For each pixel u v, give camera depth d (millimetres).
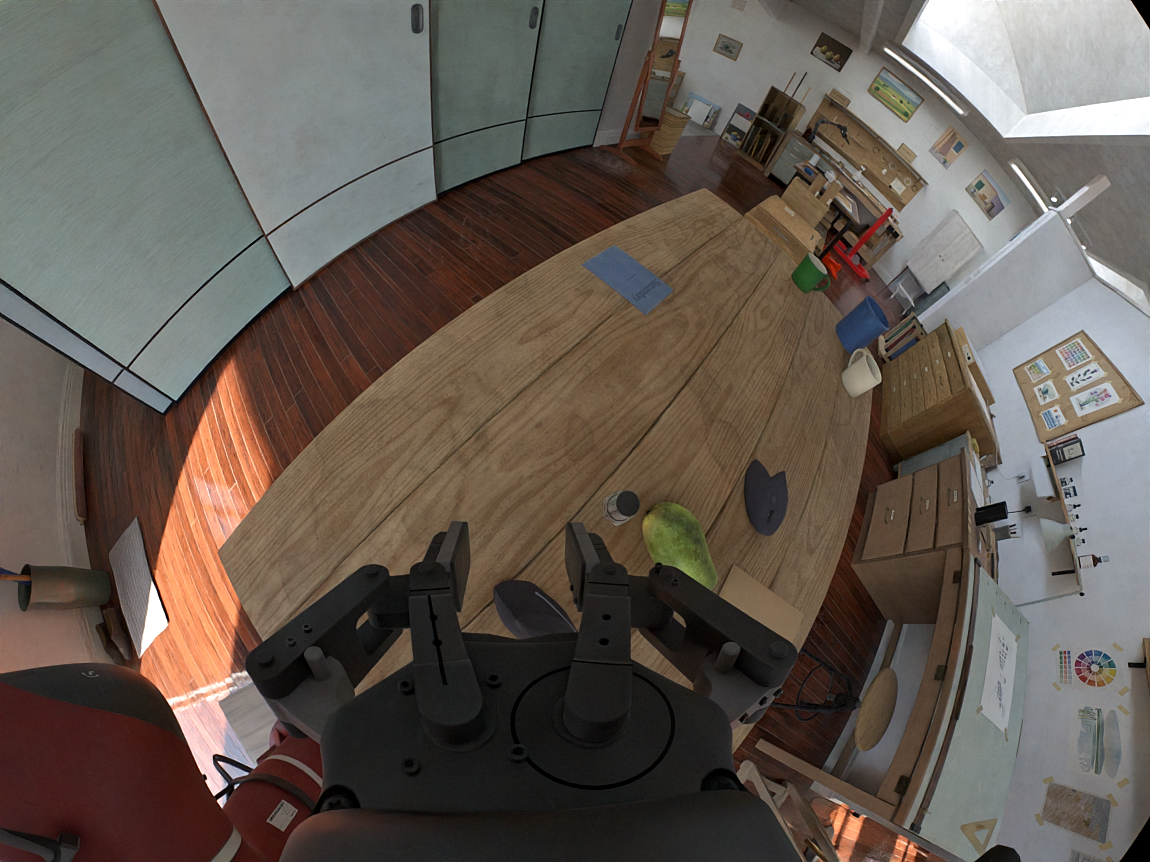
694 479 448
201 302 807
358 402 406
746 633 64
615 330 517
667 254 624
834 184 1303
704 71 2893
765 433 501
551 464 423
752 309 617
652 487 433
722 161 2932
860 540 1286
